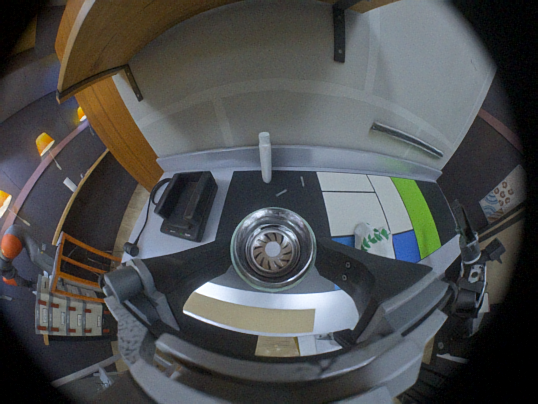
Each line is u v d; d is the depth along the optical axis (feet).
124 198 5.375
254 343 0.803
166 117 0.894
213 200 1.009
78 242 1.023
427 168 0.554
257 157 1.154
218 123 0.951
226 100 0.777
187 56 0.469
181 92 0.708
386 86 0.341
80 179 2.338
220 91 0.718
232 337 0.792
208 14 0.214
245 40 0.399
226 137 1.065
